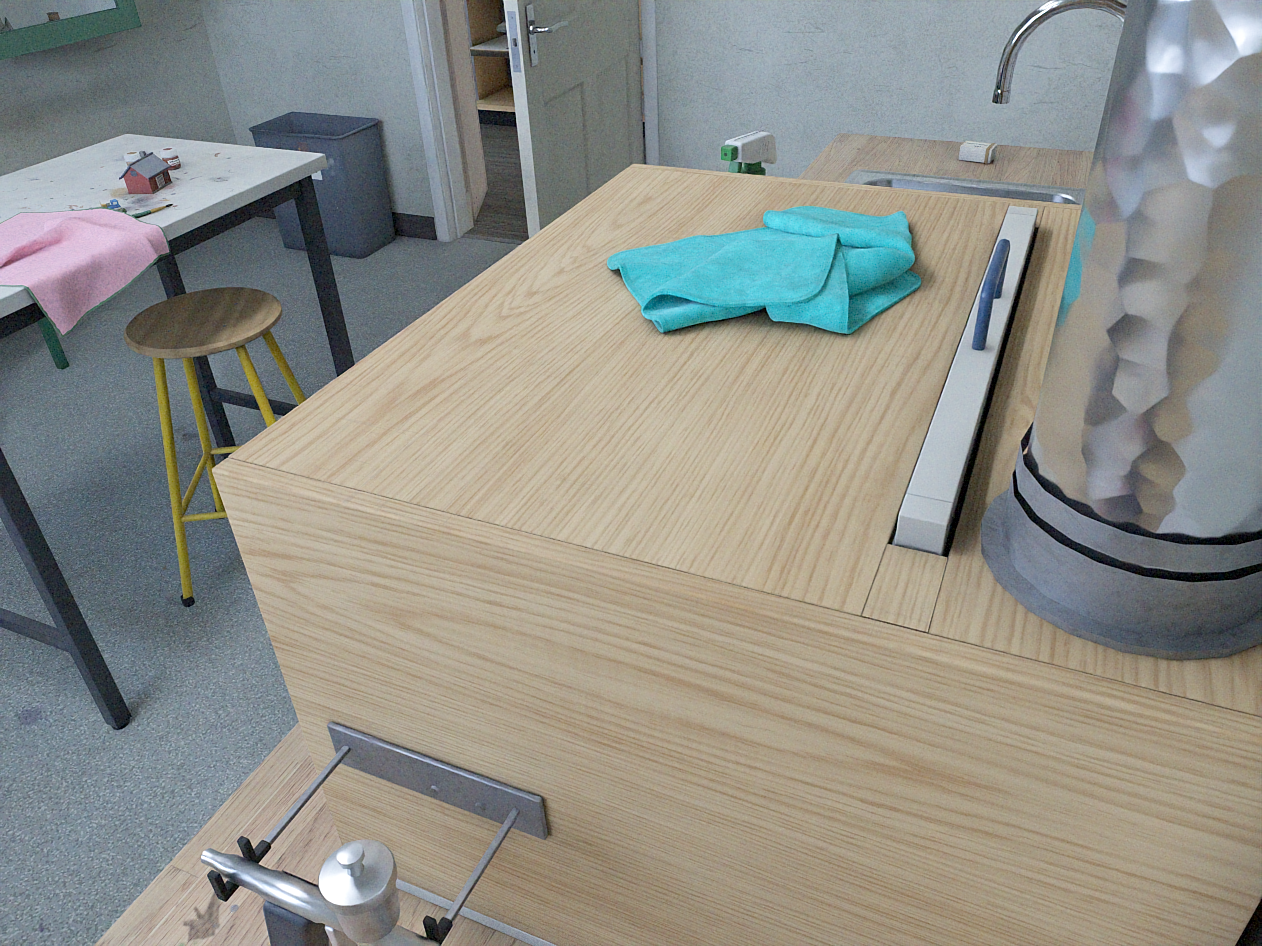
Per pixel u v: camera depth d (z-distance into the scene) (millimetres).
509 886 590
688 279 603
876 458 466
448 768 537
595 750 477
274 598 523
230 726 1962
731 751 435
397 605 479
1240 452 313
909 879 432
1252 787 331
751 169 1179
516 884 585
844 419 496
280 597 520
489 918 624
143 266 1742
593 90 3051
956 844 407
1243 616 357
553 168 2884
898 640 365
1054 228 699
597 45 3024
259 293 2163
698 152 3489
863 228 653
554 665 454
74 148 3651
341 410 525
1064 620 364
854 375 534
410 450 489
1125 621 357
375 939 447
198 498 2636
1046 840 384
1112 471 336
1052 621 368
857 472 457
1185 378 306
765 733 419
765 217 712
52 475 2760
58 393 3165
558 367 555
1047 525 370
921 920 444
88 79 3648
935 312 594
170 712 2000
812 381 530
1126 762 348
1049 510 363
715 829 471
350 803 617
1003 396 509
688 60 3327
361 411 523
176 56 3975
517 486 459
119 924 644
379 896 429
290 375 2285
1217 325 293
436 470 473
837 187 792
